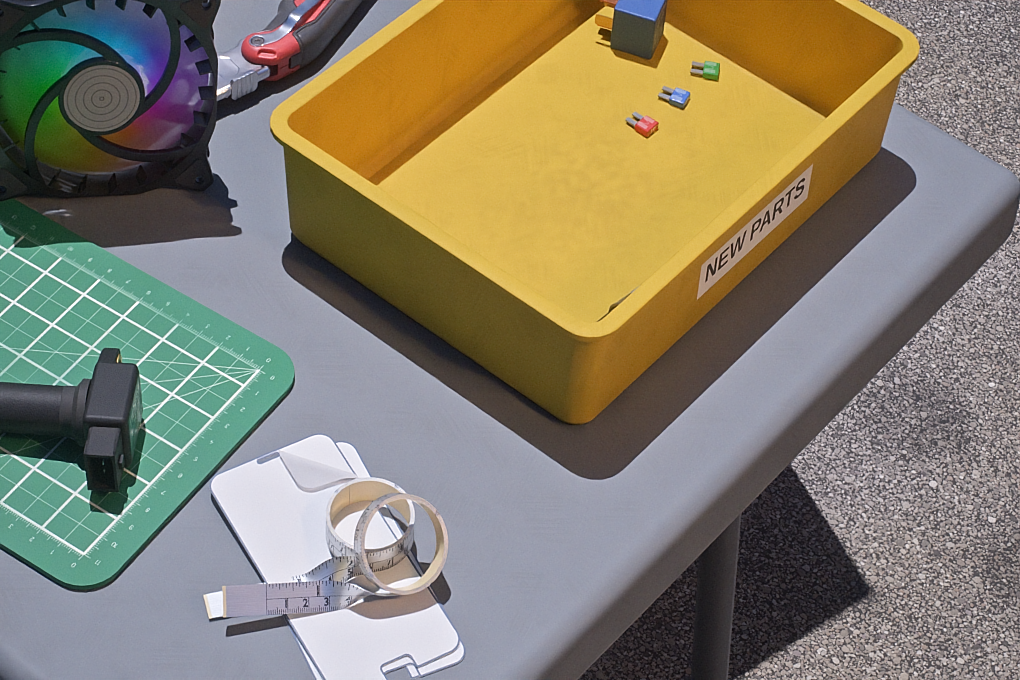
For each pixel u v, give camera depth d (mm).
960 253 1472
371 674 1233
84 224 1423
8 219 1416
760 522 2347
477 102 1508
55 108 1404
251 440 1328
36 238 1408
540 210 1451
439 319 1372
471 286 1339
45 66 1388
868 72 1492
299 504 1295
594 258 1429
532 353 1333
